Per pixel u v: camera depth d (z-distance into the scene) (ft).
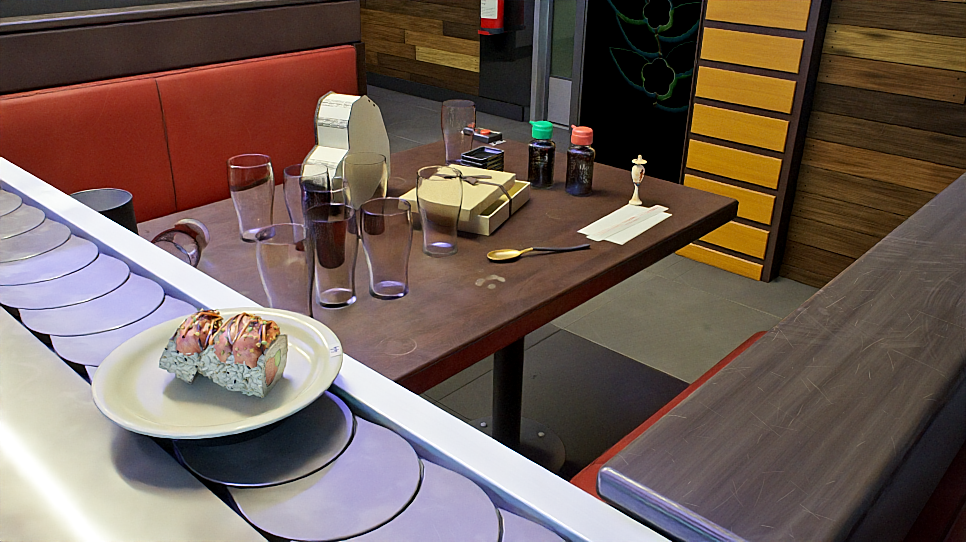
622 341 8.800
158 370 1.683
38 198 2.744
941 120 8.546
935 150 8.678
